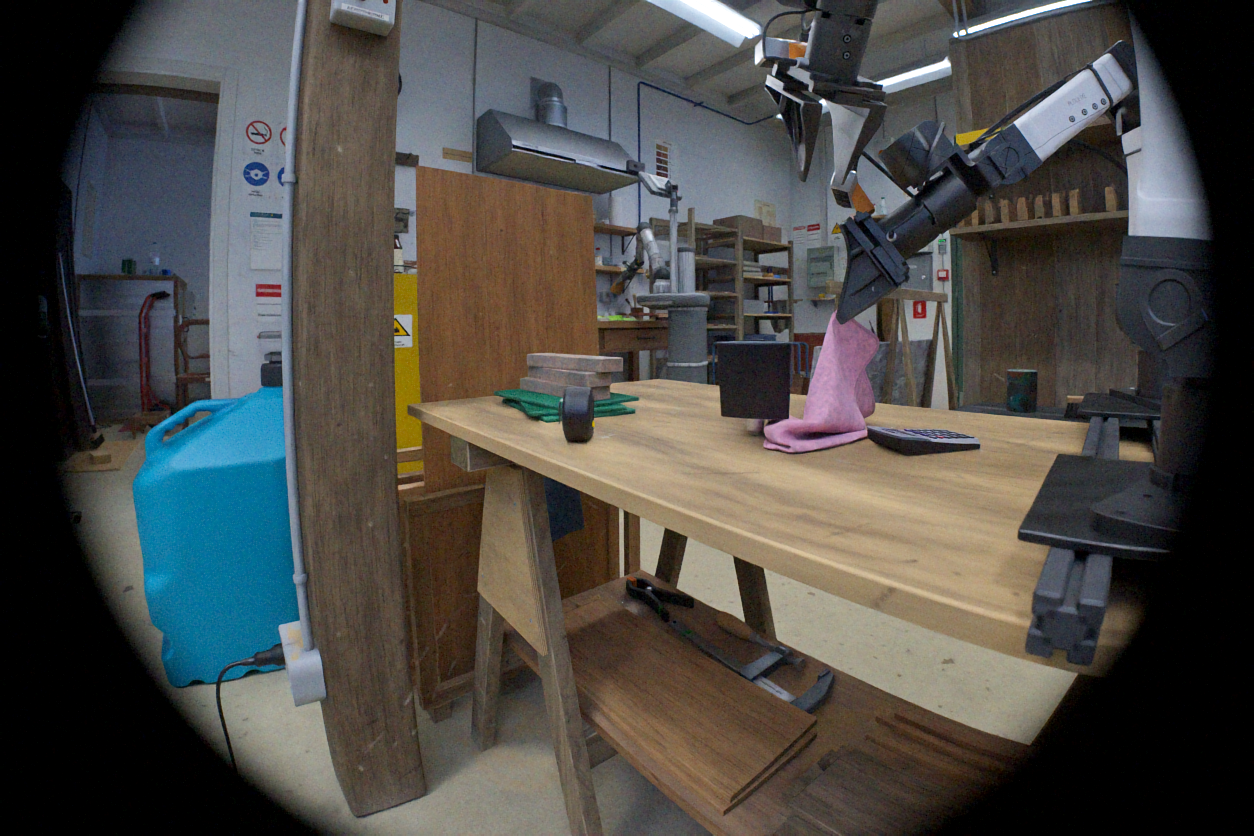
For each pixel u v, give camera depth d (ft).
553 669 2.225
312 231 2.342
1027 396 5.438
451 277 3.742
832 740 2.082
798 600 4.921
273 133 8.189
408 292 8.269
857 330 2.090
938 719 2.126
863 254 2.018
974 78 6.657
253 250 8.052
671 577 3.720
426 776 2.768
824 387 1.931
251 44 7.881
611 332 10.210
